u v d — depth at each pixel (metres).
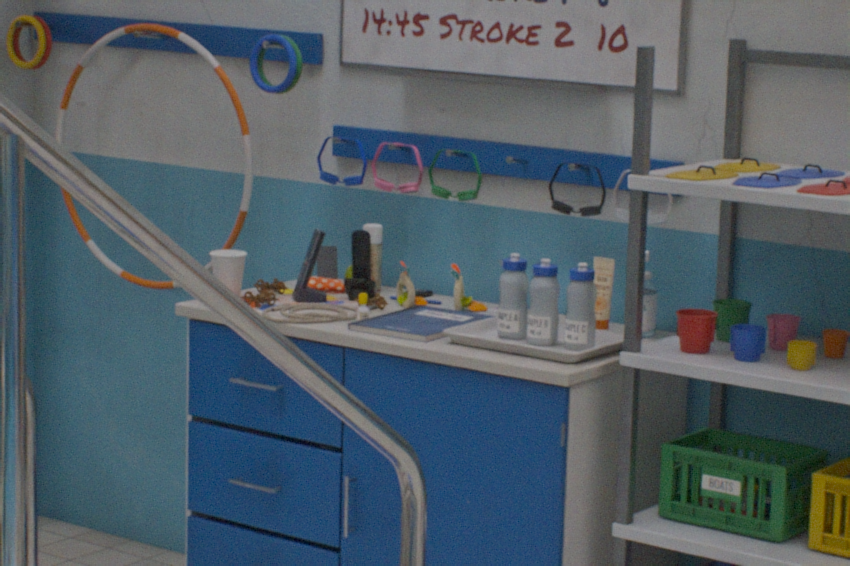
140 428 6.060
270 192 5.662
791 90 4.732
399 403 4.804
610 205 5.047
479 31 5.182
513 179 5.200
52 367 6.240
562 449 4.560
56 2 6.037
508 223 5.225
